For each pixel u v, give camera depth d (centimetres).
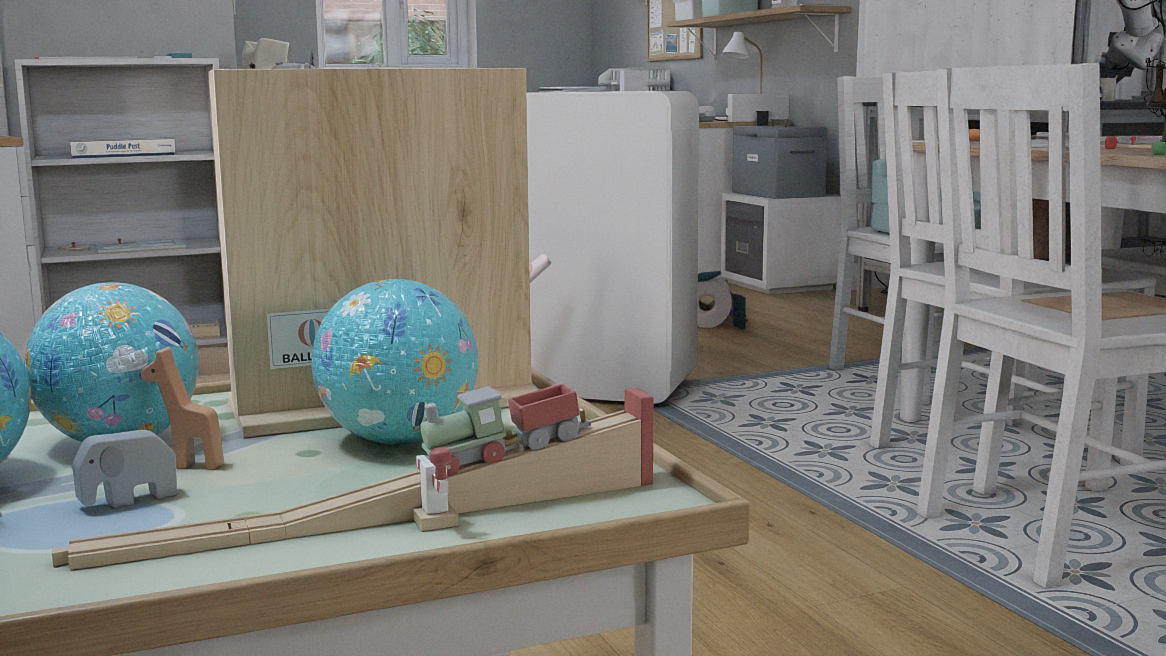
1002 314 216.5
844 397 331.4
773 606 197.3
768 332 422.6
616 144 309.4
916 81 256.2
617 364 322.3
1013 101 199.1
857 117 351.7
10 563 93.0
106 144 355.1
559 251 320.6
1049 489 201.6
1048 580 201.9
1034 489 253.1
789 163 491.9
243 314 128.4
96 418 116.6
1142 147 251.0
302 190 128.3
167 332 119.9
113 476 104.7
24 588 88.2
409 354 115.6
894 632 187.1
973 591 202.0
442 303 120.7
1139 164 223.0
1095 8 481.9
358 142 129.7
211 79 125.4
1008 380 246.4
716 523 101.8
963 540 224.8
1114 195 236.0
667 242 310.7
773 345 400.9
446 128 133.3
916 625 189.4
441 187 134.5
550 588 102.3
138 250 364.7
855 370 363.3
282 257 128.9
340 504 100.6
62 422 117.6
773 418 310.7
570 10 740.0
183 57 372.7
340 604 89.5
